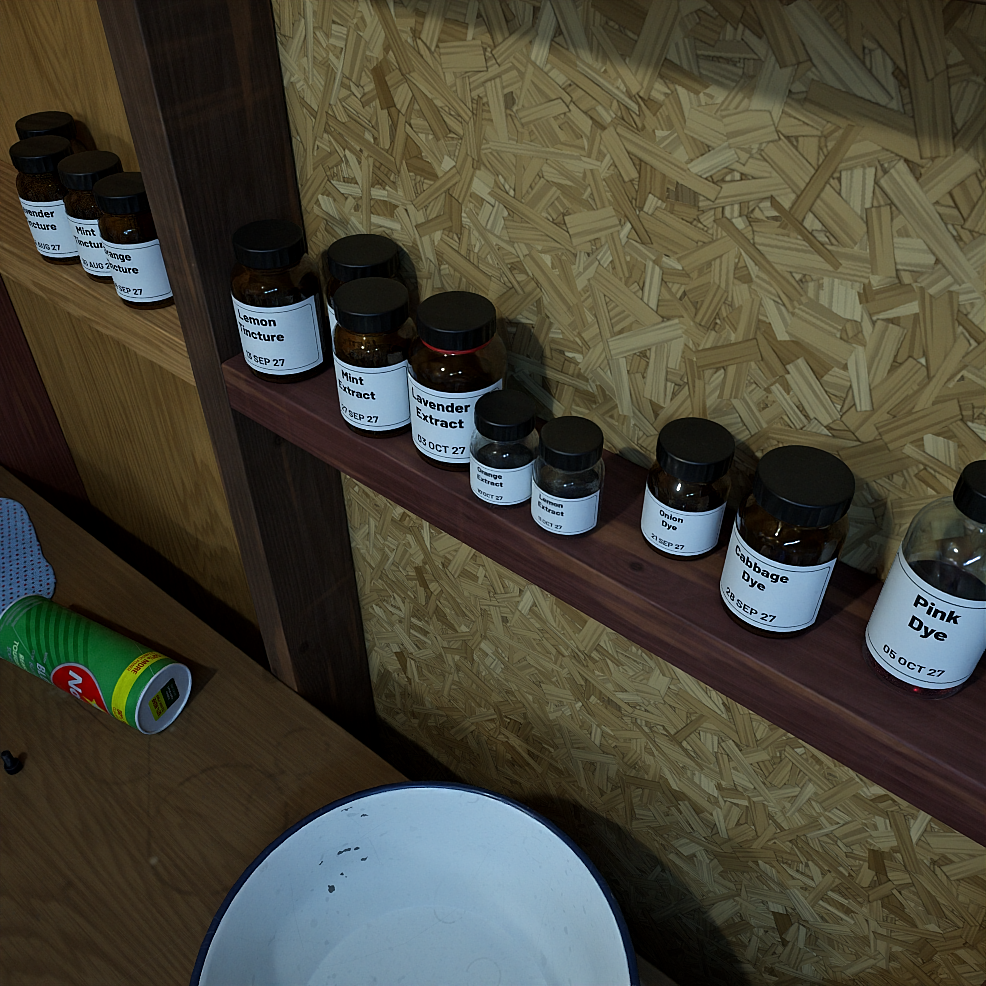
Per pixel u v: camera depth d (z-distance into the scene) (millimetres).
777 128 390
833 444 455
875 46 350
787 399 459
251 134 568
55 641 830
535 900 685
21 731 835
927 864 573
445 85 491
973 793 396
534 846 666
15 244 750
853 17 349
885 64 351
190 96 525
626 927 600
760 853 683
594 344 521
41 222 699
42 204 689
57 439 1179
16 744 825
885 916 627
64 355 1040
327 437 585
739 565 434
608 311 502
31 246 748
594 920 628
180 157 536
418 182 542
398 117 525
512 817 665
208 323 606
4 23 745
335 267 556
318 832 660
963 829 411
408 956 689
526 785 870
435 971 681
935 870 571
